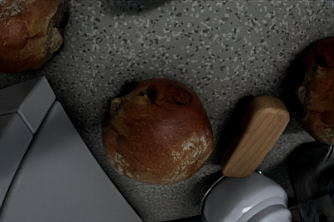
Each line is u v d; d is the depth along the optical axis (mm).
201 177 281
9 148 121
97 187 233
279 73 176
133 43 167
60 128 186
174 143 160
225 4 143
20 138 134
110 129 173
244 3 141
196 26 156
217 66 177
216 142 236
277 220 194
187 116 164
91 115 219
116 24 157
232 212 204
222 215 210
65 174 181
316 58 140
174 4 146
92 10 150
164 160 162
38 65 143
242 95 194
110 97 203
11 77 191
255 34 156
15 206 114
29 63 133
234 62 173
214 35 160
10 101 150
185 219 369
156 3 146
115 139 174
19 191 122
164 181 179
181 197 319
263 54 166
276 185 218
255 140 182
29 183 134
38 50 127
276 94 191
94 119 222
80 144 215
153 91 167
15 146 128
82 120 224
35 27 115
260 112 163
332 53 130
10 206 110
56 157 173
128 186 305
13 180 123
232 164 205
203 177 281
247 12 145
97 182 235
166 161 163
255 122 169
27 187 131
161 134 157
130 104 162
